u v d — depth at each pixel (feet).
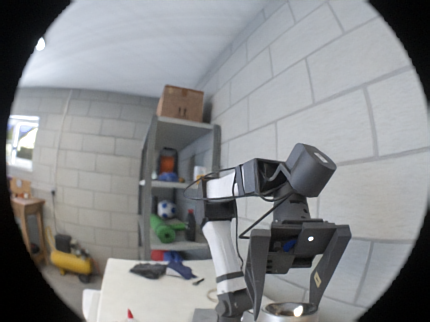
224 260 1.391
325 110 1.930
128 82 6.556
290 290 1.934
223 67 4.788
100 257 6.009
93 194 6.379
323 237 0.609
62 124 5.973
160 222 4.270
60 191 5.702
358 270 1.211
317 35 1.965
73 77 5.491
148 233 3.470
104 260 6.059
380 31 1.076
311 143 2.106
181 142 6.203
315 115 2.070
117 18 3.260
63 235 4.977
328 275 0.546
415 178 0.891
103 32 3.632
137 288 1.848
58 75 5.046
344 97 1.679
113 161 6.919
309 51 2.131
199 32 4.171
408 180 0.961
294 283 1.922
